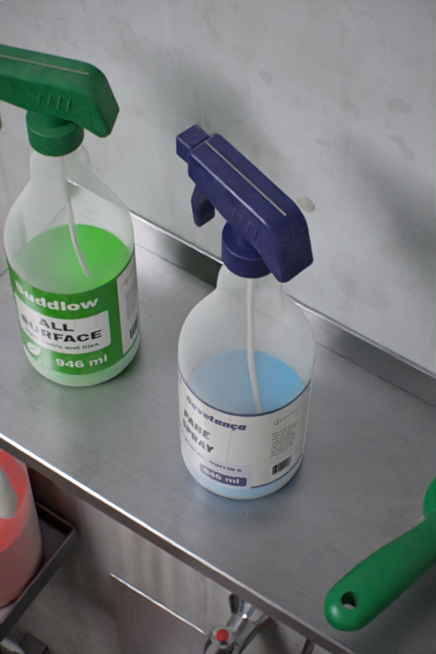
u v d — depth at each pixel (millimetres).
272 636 1564
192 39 886
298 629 940
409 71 793
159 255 1096
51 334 972
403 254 920
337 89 840
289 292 1033
